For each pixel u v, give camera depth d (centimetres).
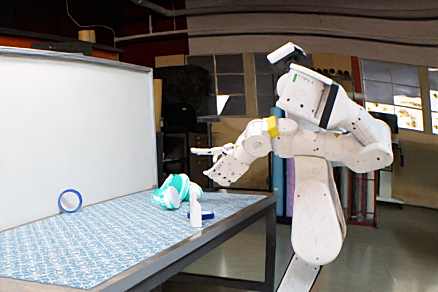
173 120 740.6
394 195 654.2
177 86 712.9
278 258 371.4
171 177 204.4
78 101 193.7
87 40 313.6
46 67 172.1
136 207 197.3
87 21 699.9
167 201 181.9
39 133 176.1
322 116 105.9
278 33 658.8
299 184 129.2
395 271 326.6
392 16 528.0
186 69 695.5
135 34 780.9
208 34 718.2
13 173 167.6
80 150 200.6
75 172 199.9
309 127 125.9
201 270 348.9
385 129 109.3
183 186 200.7
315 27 580.9
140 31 774.2
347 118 104.7
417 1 516.1
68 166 195.1
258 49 687.3
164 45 763.6
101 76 205.1
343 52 615.7
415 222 516.4
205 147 710.5
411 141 607.7
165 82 720.9
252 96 723.1
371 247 397.6
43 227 166.4
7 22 284.4
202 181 713.2
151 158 256.7
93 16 711.3
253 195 221.7
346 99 102.5
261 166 755.2
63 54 176.7
